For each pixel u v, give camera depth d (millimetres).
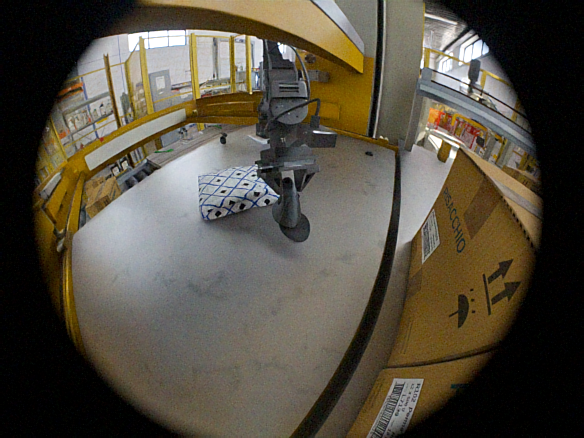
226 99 1612
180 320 215
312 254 338
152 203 458
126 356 127
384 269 395
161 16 68
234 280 291
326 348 196
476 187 127
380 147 828
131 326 175
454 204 182
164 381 120
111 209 431
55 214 277
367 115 886
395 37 590
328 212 432
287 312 248
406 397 67
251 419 102
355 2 445
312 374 163
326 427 89
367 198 477
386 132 1068
